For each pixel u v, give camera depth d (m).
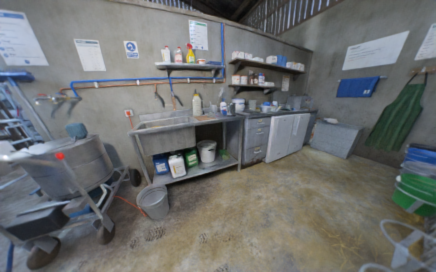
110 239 0.804
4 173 0.481
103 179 0.929
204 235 0.896
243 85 1.622
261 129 1.572
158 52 1.221
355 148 1.955
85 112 1.113
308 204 1.102
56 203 0.668
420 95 1.208
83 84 1.028
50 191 0.691
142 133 0.971
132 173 1.357
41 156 0.607
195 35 1.310
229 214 1.078
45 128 0.952
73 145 0.715
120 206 1.149
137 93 1.281
